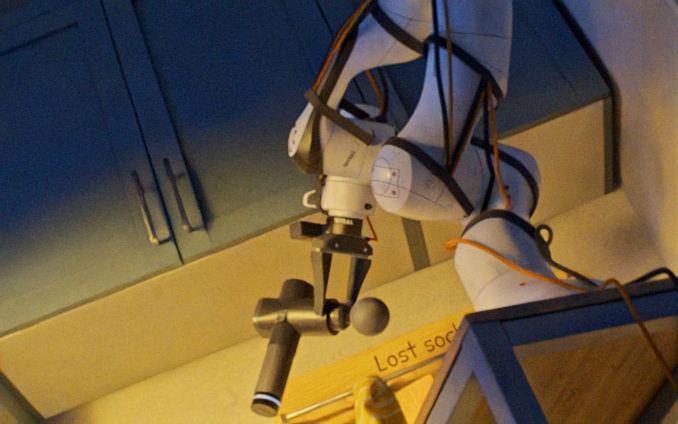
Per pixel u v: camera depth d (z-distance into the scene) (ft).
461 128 5.236
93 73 8.254
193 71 8.115
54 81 8.325
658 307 4.348
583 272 7.919
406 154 5.192
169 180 7.426
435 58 5.225
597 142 7.700
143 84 8.104
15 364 7.505
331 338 8.016
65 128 8.061
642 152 7.426
